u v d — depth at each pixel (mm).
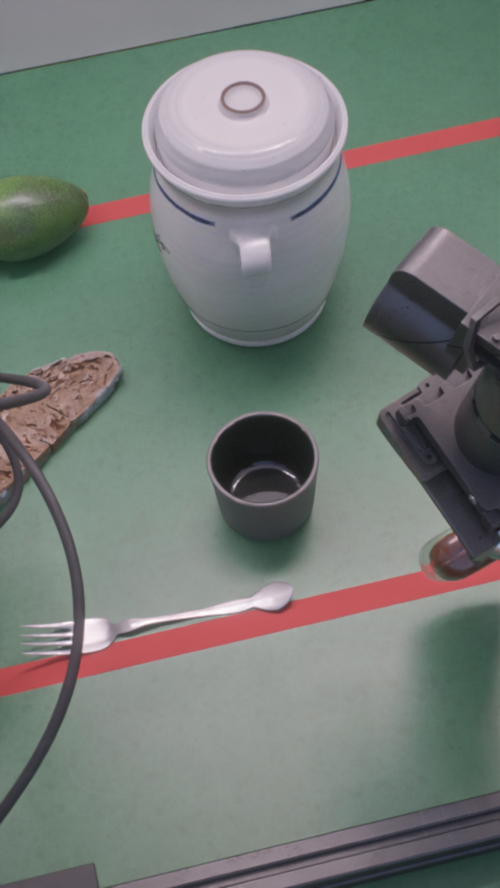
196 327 1286
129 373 1264
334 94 1150
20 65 1460
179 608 1143
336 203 1161
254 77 1138
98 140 1409
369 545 1164
